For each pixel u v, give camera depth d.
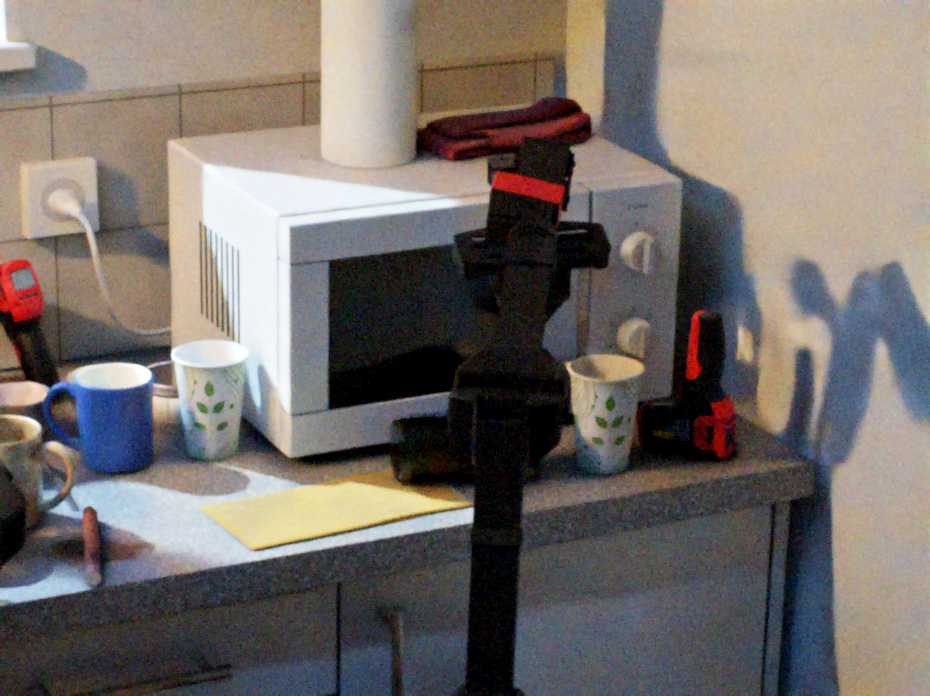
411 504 2.596
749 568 2.792
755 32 2.762
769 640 2.838
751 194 2.814
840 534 2.745
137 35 2.900
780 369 2.809
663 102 2.958
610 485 2.660
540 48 3.136
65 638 2.447
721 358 2.696
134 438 2.651
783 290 2.782
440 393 2.730
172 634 2.498
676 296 2.826
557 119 2.906
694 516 2.685
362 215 2.624
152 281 2.995
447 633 2.642
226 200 2.737
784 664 2.885
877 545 2.685
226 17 2.941
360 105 2.762
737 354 2.886
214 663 2.529
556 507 2.604
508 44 3.114
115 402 2.629
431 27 3.061
